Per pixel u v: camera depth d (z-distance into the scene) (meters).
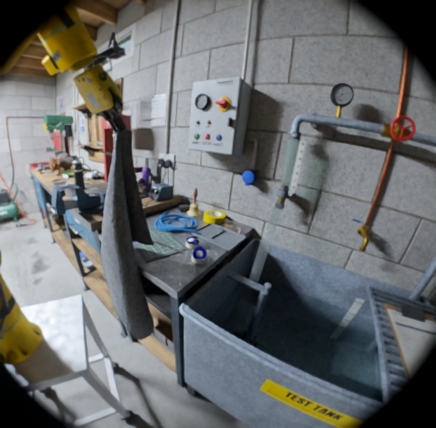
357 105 0.552
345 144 0.621
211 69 0.833
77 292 1.312
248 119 0.815
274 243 0.919
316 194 0.742
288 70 0.649
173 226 0.823
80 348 0.416
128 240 0.515
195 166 1.070
